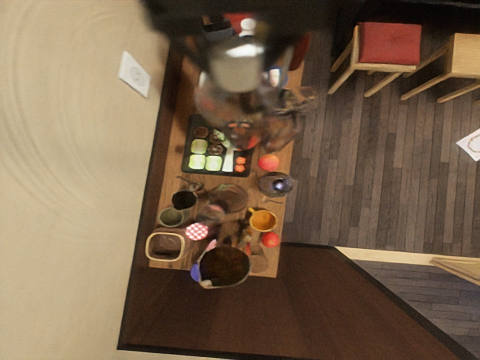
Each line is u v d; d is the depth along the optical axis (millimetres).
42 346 269
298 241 1390
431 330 600
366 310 674
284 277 863
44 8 215
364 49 1020
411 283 1372
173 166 569
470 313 1361
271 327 560
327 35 1484
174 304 626
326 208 1404
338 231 1394
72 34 250
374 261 1381
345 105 1450
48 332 275
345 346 514
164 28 86
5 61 189
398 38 1021
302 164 1423
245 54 98
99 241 349
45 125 233
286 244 1331
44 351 273
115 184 370
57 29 231
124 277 444
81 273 319
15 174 210
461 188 1413
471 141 1432
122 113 362
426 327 612
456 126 1441
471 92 1457
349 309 672
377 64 1065
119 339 459
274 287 775
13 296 225
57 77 239
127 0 335
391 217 1400
